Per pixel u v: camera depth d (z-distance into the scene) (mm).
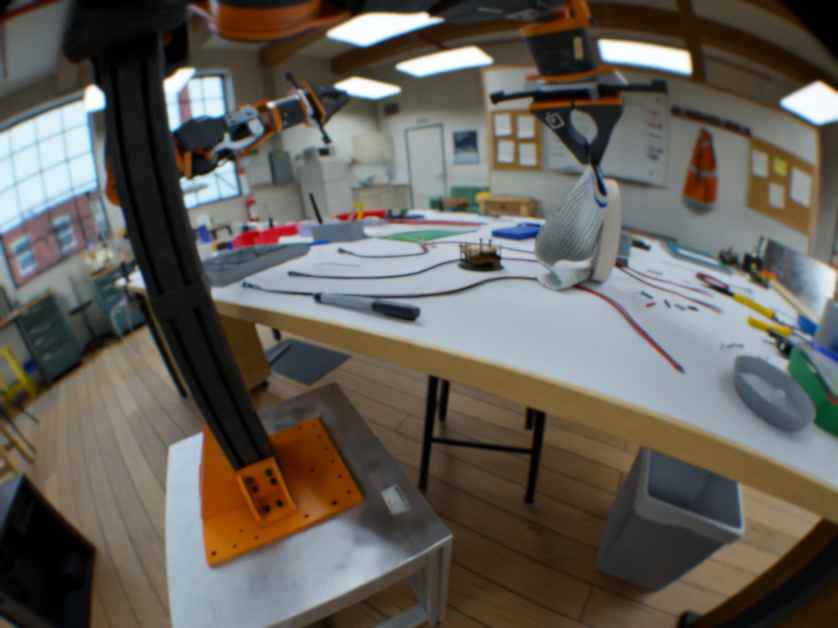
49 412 1727
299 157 4323
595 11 1484
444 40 2901
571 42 126
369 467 508
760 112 710
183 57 174
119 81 124
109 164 242
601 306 276
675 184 1683
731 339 213
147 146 181
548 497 940
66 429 1497
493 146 2466
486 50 3316
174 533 414
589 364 196
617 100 152
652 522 520
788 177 851
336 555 388
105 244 2312
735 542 626
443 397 1234
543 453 1090
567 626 615
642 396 164
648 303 282
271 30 78
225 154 394
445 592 534
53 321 2012
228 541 396
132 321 2836
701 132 1226
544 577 735
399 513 434
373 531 414
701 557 466
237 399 364
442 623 679
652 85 126
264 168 3886
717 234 1649
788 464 97
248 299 388
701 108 1106
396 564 372
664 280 349
